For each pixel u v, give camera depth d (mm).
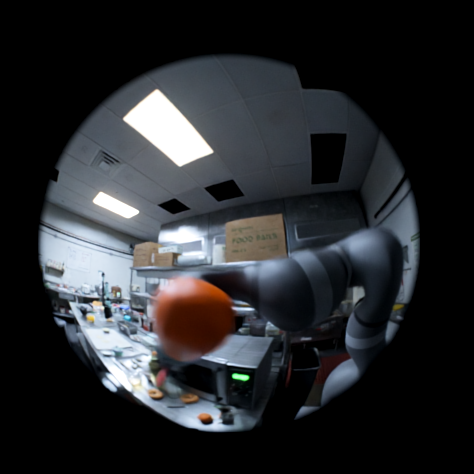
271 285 208
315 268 194
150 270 1649
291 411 639
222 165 2044
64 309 1728
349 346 220
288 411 652
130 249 4905
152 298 1419
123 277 4428
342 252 263
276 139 1518
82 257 2994
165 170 2046
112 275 4009
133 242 5070
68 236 2541
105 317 1495
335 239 2242
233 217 3192
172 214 3518
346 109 756
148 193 2590
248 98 979
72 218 2681
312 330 2193
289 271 201
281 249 1037
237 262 1147
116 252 4306
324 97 739
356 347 195
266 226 1124
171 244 3735
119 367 519
